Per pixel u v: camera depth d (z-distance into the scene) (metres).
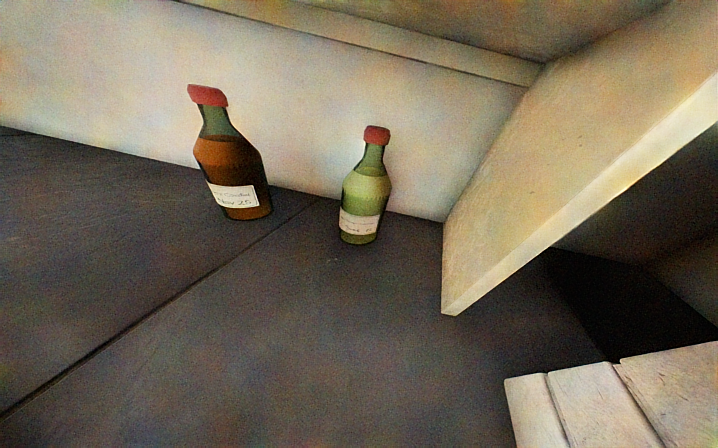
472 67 0.274
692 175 0.350
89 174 0.379
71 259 0.237
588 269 0.456
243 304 0.233
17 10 0.307
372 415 0.175
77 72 0.360
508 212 0.202
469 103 0.317
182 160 0.469
